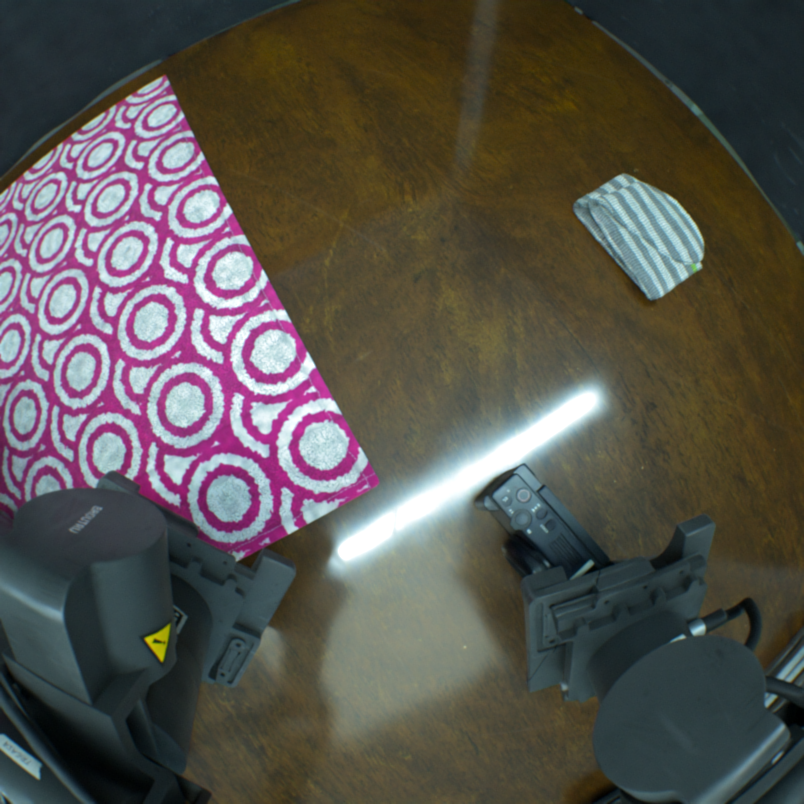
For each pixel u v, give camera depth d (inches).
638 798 4.41
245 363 15.25
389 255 16.11
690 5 13.03
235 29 19.05
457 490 14.63
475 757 12.83
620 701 4.88
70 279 16.00
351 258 16.10
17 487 14.38
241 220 16.46
